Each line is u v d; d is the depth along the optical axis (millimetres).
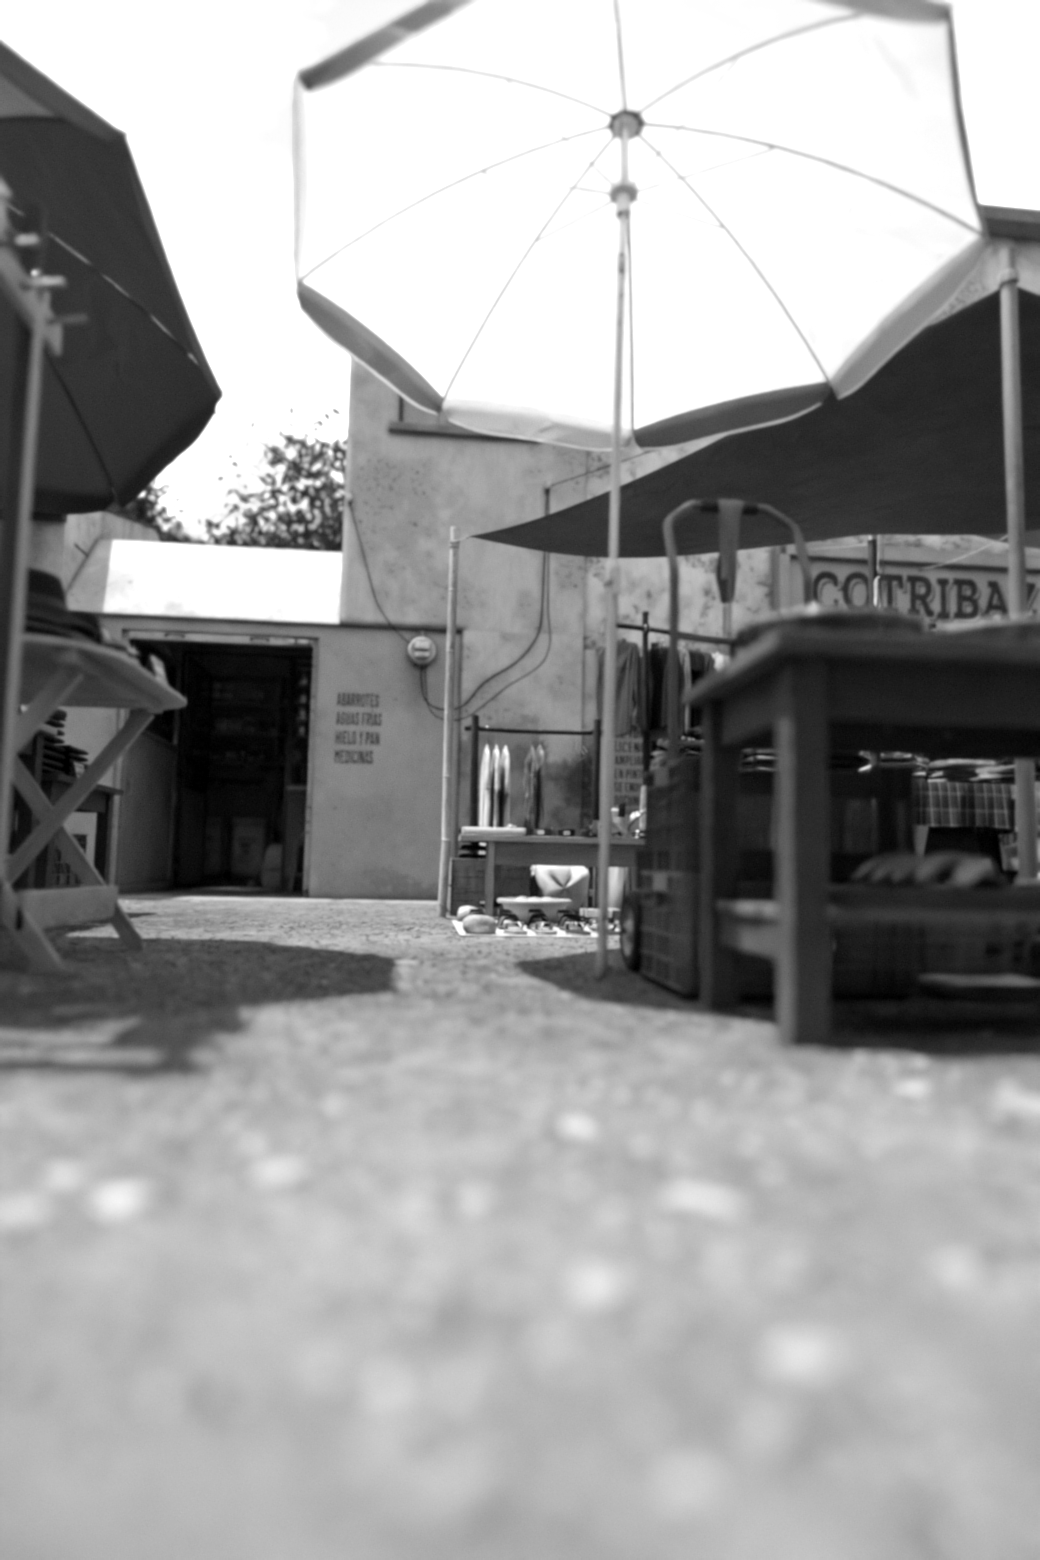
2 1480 378
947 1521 363
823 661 1372
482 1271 574
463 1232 639
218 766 10070
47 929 3254
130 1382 447
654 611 7057
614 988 1986
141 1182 725
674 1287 554
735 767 1737
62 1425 415
